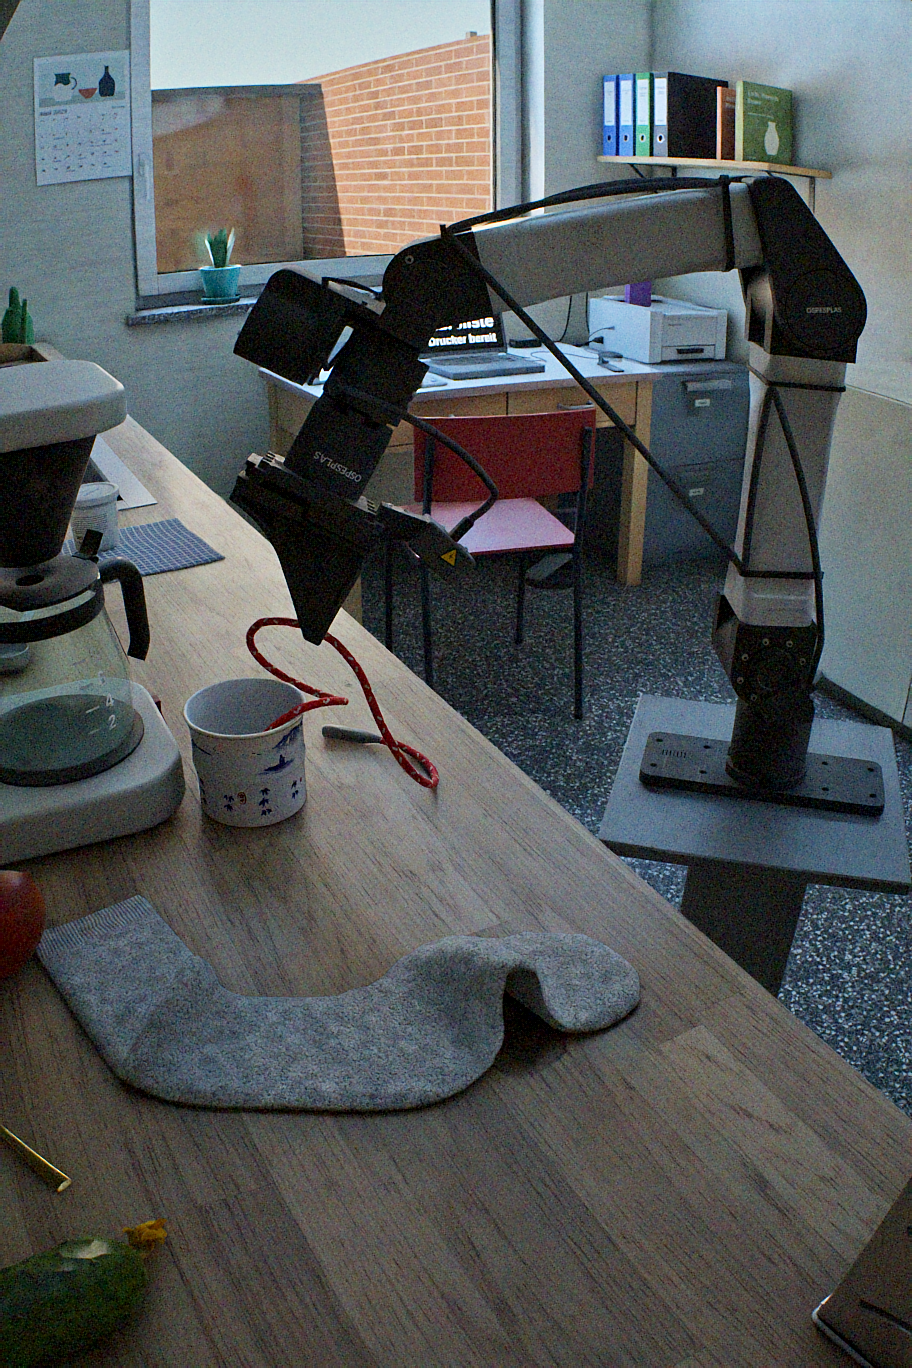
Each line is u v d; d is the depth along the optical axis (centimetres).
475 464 66.4
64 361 72.2
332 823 74.5
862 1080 50.8
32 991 58.1
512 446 237.4
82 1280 36.1
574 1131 49.4
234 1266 41.8
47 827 68.4
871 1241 34.5
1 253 282.1
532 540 259.9
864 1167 45.4
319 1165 47.6
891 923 194.4
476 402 299.2
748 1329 37.7
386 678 94.6
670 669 297.5
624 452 336.7
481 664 301.3
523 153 358.7
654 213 60.9
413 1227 44.2
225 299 319.6
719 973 59.6
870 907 199.5
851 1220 42.5
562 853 71.0
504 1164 47.6
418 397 287.7
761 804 78.7
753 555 71.2
